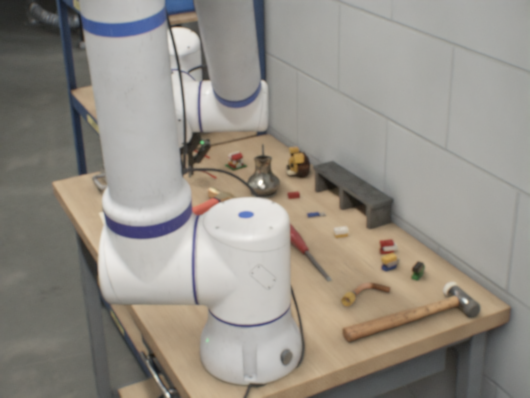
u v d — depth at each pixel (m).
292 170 2.289
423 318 1.676
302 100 2.352
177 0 2.368
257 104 1.634
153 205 1.381
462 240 1.809
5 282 3.584
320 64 2.215
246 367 1.508
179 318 1.703
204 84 1.673
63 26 2.942
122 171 1.347
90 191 2.260
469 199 1.757
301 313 1.706
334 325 1.664
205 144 1.931
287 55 2.377
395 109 1.938
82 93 3.000
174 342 1.630
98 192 2.253
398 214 2.021
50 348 3.147
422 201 1.917
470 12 1.630
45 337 3.211
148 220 1.378
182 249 1.437
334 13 2.095
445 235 1.863
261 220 1.446
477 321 1.670
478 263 1.775
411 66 1.845
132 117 1.290
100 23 1.213
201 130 1.691
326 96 2.222
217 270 1.432
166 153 1.350
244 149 2.489
